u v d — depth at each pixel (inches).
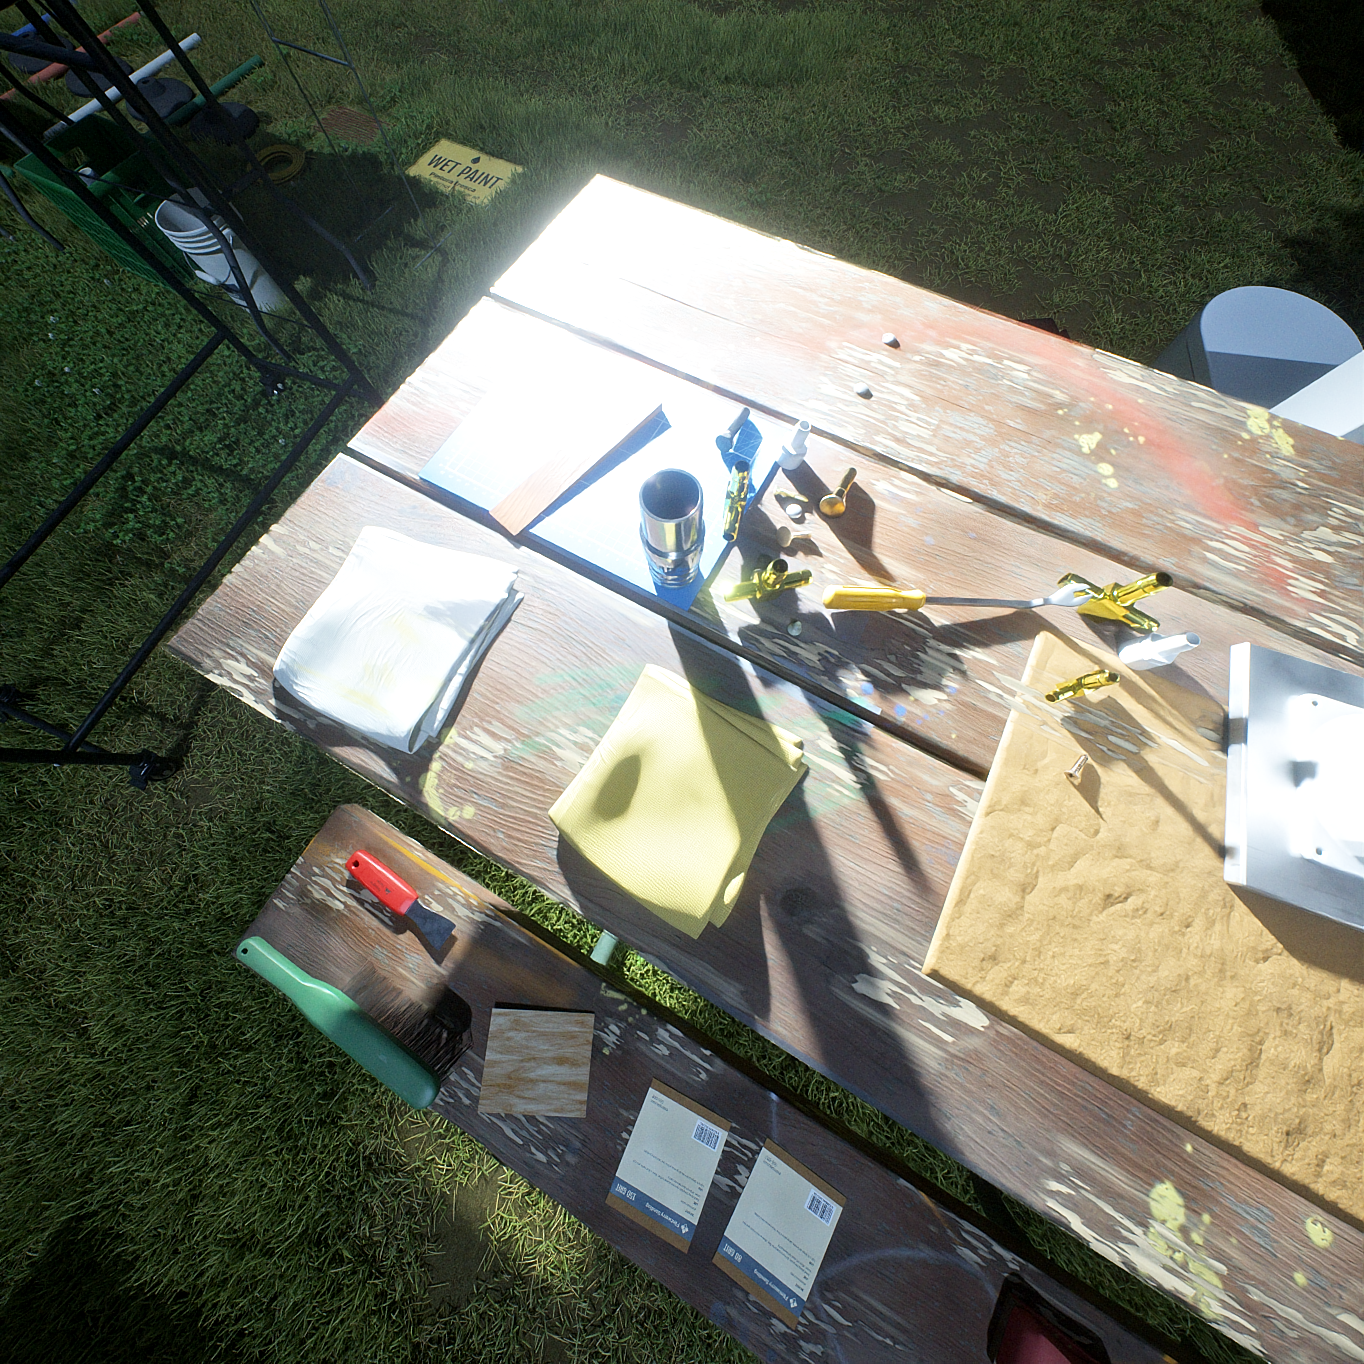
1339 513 14.11
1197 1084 9.99
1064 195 63.44
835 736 12.30
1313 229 60.57
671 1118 19.67
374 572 13.67
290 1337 29.85
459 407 15.72
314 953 23.01
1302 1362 8.72
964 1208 19.43
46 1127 33.43
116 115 36.52
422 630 13.09
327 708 12.40
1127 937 10.83
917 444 15.05
